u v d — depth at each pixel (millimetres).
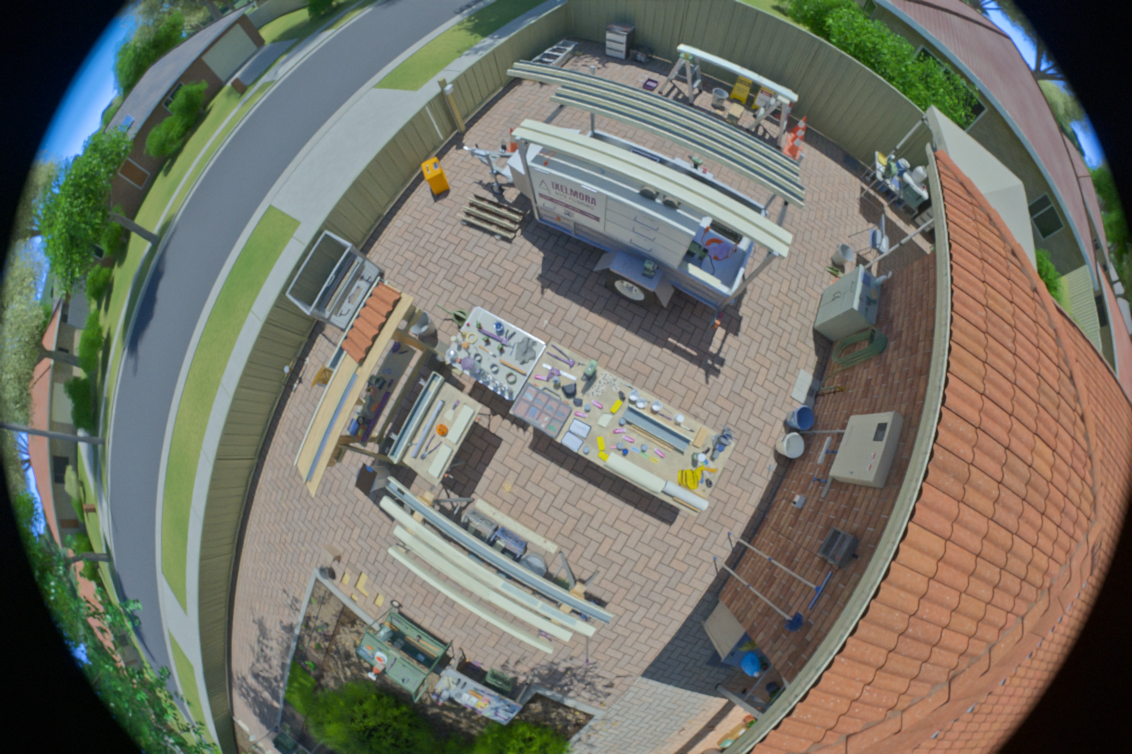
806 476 2899
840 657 926
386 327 2512
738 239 3259
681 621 3112
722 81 4510
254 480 3670
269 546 3473
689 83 3978
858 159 4106
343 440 2922
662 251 2813
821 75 3155
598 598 3231
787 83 3720
